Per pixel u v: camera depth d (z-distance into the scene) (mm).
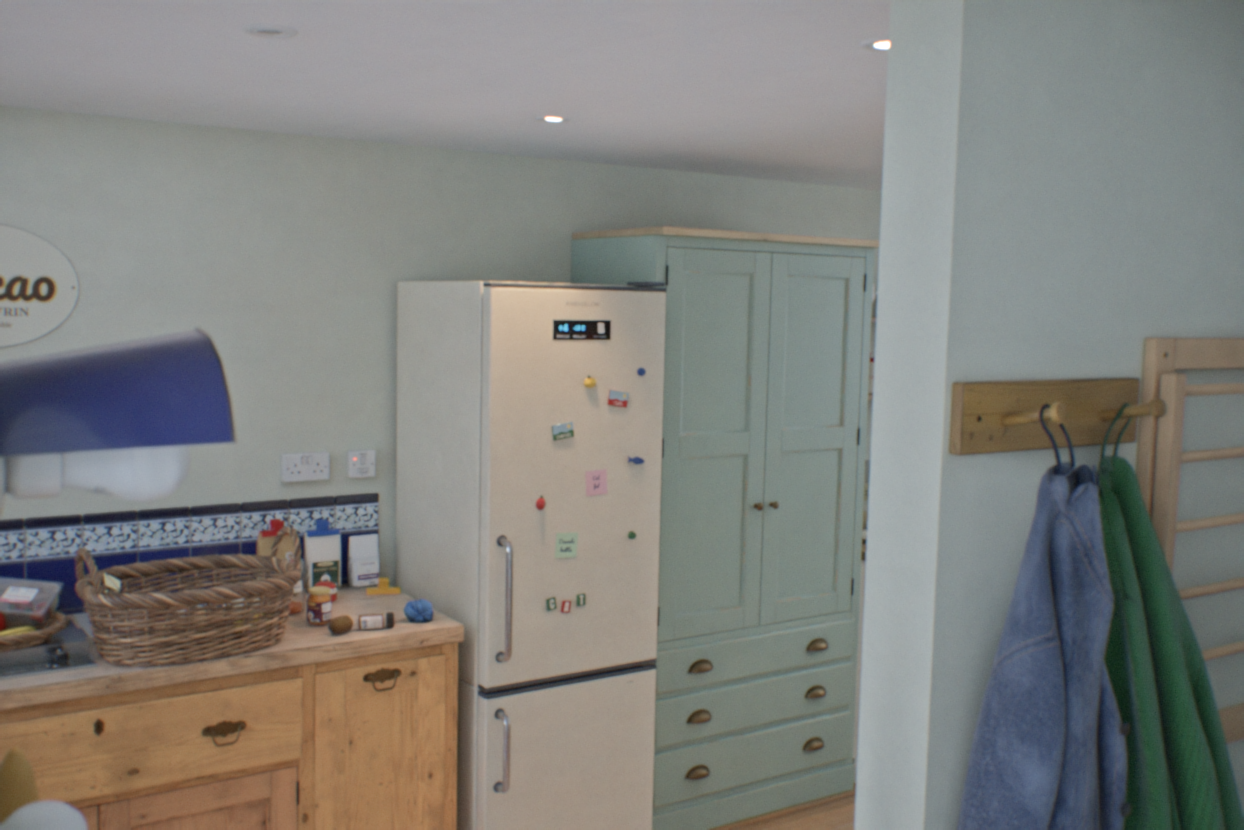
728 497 4117
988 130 1478
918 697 1531
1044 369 1579
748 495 4152
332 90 2900
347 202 3821
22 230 3318
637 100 2943
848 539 4435
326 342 3825
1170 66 1668
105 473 793
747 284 4077
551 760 3615
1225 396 1818
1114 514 1579
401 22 2161
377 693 3346
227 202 3617
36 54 2537
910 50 1506
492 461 3412
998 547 1561
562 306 3491
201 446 3641
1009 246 1519
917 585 1526
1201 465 1800
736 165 4284
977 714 1569
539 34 2233
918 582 1524
